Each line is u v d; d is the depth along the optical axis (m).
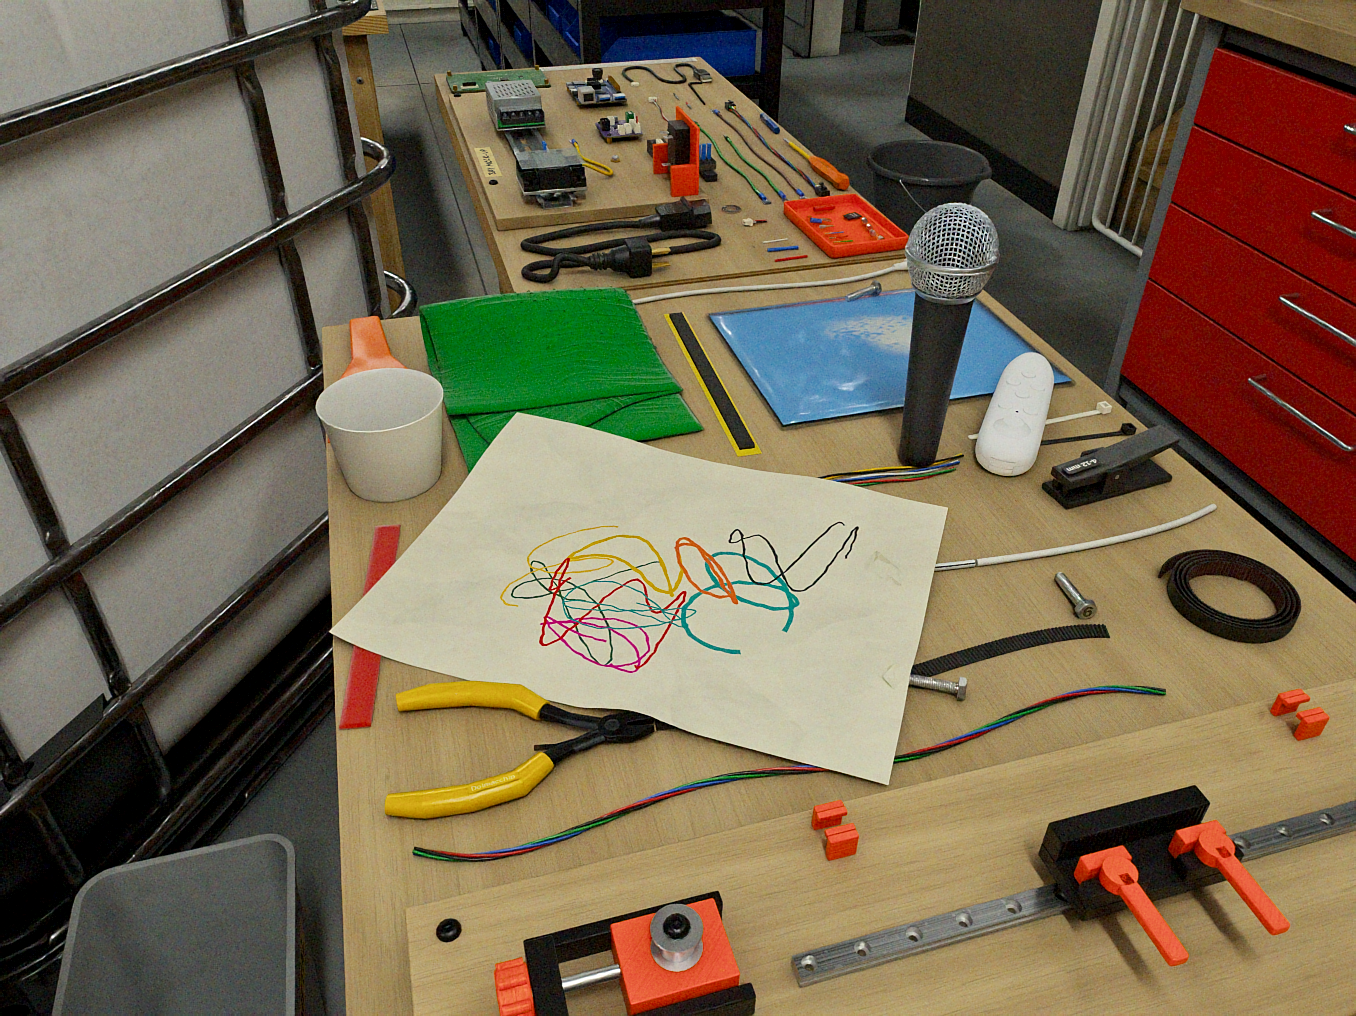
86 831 1.277
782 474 0.644
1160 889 0.379
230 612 1.355
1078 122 3.085
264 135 1.237
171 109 1.132
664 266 0.875
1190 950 0.380
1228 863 0.371
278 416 1.351
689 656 0.521
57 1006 0.957
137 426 1.189
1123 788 0.437
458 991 0.365
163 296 1.137
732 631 0.535
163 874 1.086
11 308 1.014
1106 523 0.611
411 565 0.572
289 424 1.429
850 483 0.637
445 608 0.547
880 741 0.474
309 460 1.486
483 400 0.694
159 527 1.255
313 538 1.479
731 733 0.477
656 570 0.573
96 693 1.224
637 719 0.479
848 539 0.596
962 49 3.638
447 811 0.439
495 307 0.743
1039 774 0.442
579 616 0.543
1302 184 1.649
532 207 0.963
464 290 2.863
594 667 0.514
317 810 1.502
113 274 1.112
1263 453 1.814
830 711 0.489
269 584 1.413
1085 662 0.520
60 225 1.042
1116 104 2.995
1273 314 1.745
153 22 1.086
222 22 1.168
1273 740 0.458
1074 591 0.553
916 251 0.570
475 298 0.748
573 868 0.404
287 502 1.463
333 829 1.477
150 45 1.089
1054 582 0.569
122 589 1.224
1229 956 0.378
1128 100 2.947
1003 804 0.430
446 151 3.771
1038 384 0.688
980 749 0.476
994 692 0.504
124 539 1.209
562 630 0.535
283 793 1.525
